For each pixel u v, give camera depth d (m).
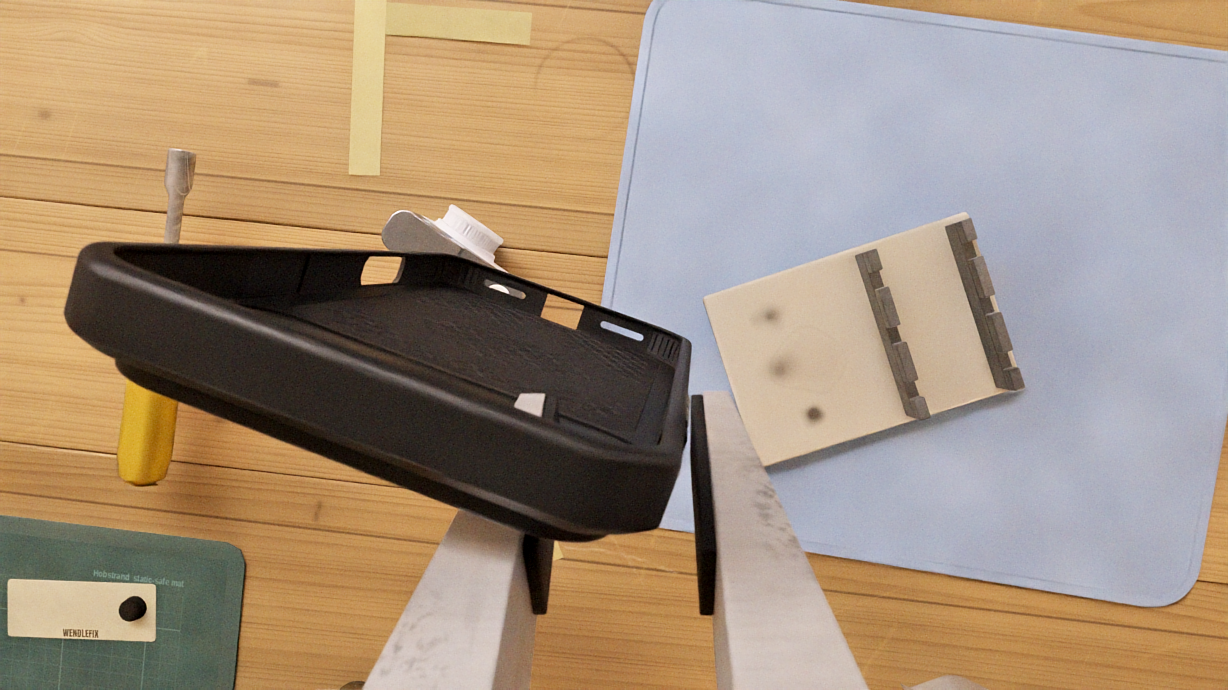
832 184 0.465
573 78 0.474
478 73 0.477
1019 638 0.468
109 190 0.490
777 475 0.471
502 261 0.479
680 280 0.471
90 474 0.495
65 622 0.495
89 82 0.489
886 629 0.472
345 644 0.489
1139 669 0.465
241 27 0.483
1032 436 0.463
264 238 0.486
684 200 0.470
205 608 0.491
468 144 0.478
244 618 0.492
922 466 0.466
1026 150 0.459
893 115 0.462
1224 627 0.462
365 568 0.487
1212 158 0.454
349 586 0.488
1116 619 0.465
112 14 0.487
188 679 0.493
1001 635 0.469
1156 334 0.458
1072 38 0.456
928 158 0.462
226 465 0.490
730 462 0.120
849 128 0.464
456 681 0.091
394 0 0.478
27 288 0.494
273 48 0.483
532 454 0.095
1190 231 0.455
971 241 0.438
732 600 0.098
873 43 0.462
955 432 0.465
